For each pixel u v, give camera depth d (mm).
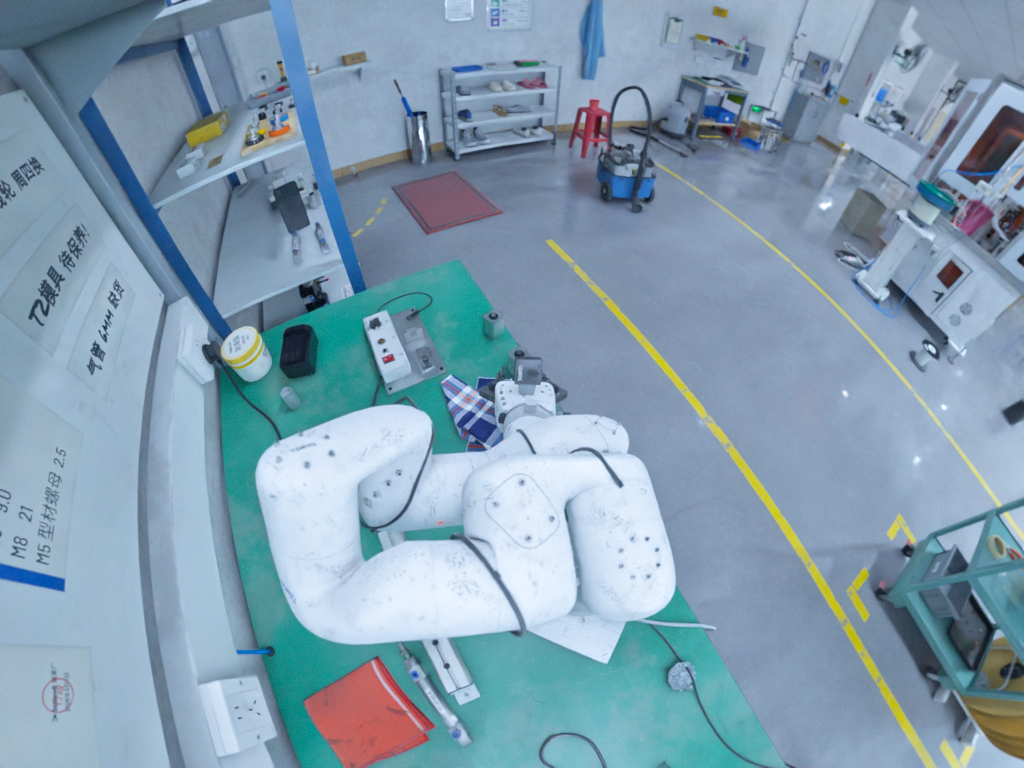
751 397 1782
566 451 426
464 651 521
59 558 206
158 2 261
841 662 1024
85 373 323
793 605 1197
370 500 364
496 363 835
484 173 3036
